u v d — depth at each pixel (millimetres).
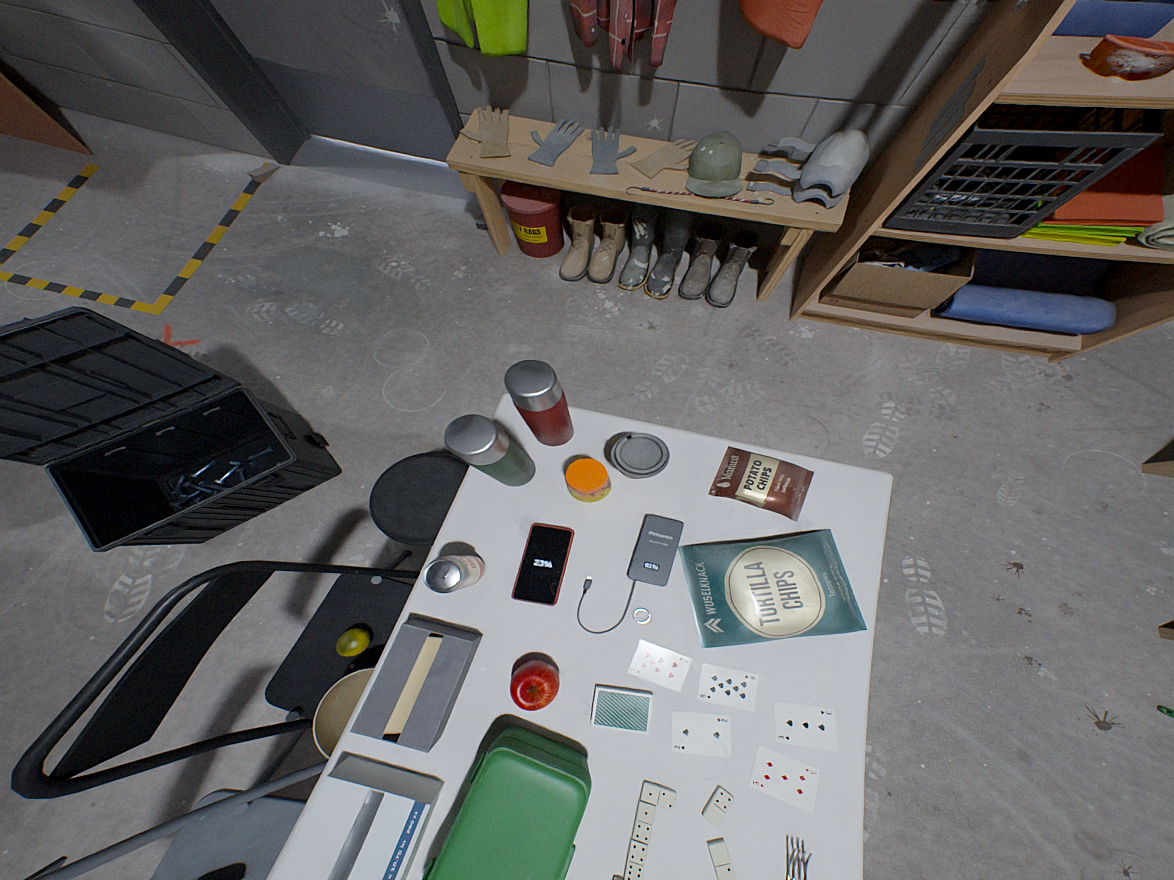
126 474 1455
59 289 1816
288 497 1494
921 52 1140
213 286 1823
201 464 1567
